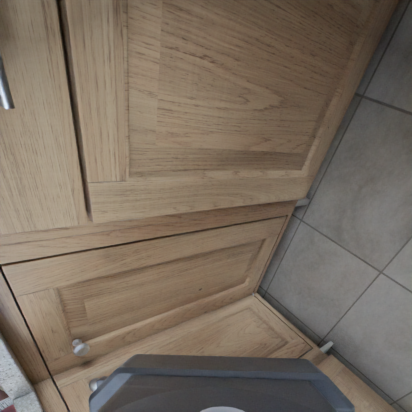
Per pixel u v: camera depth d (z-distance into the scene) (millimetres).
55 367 573
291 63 409
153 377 106
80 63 263
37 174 303
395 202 647
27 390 498
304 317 980
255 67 378
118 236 448
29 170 295
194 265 641
